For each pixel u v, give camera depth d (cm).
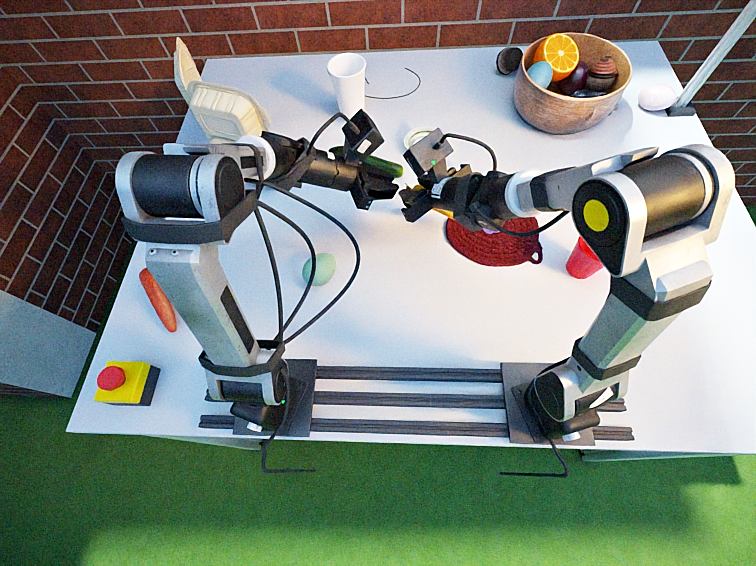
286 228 82.0
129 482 141.9
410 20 111.9
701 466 132.9
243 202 35.9
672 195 27.1
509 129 91.6
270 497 136.7
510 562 123.8
